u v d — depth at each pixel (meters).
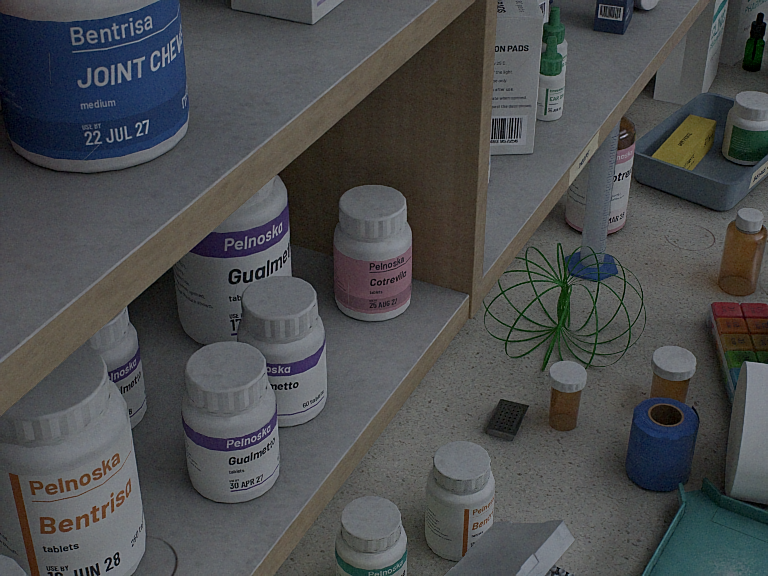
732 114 1.769
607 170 1.491
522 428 1.338
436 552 1.190
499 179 1.023
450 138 0.834
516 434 1.331
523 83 1.020
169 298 0.888
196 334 0.840
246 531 0.708
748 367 1.209
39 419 0.601
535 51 1.005
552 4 1.313
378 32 0.670
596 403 1.372
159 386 0.810
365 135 0.864
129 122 0.539
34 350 0.460
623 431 1.335
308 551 1.196
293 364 0.751
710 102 1.866
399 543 1.099
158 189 0.538
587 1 1.320
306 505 0.726
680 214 1.686
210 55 0.646
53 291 0.478
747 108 1.744
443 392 1.386
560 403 1.313
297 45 0.656
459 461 1.152
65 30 0.509
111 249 0.501
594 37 1.247
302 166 0.903
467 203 0.855
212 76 0.627
